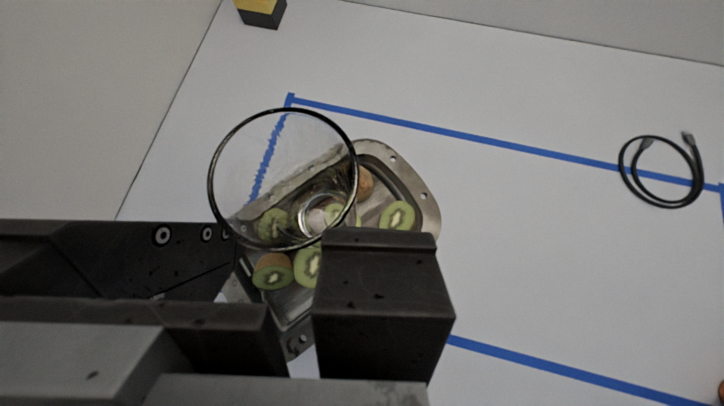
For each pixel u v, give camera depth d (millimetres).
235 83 428
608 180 378
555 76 427
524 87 422
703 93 416
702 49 412
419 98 418
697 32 391
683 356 318
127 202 375
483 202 371
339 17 463
